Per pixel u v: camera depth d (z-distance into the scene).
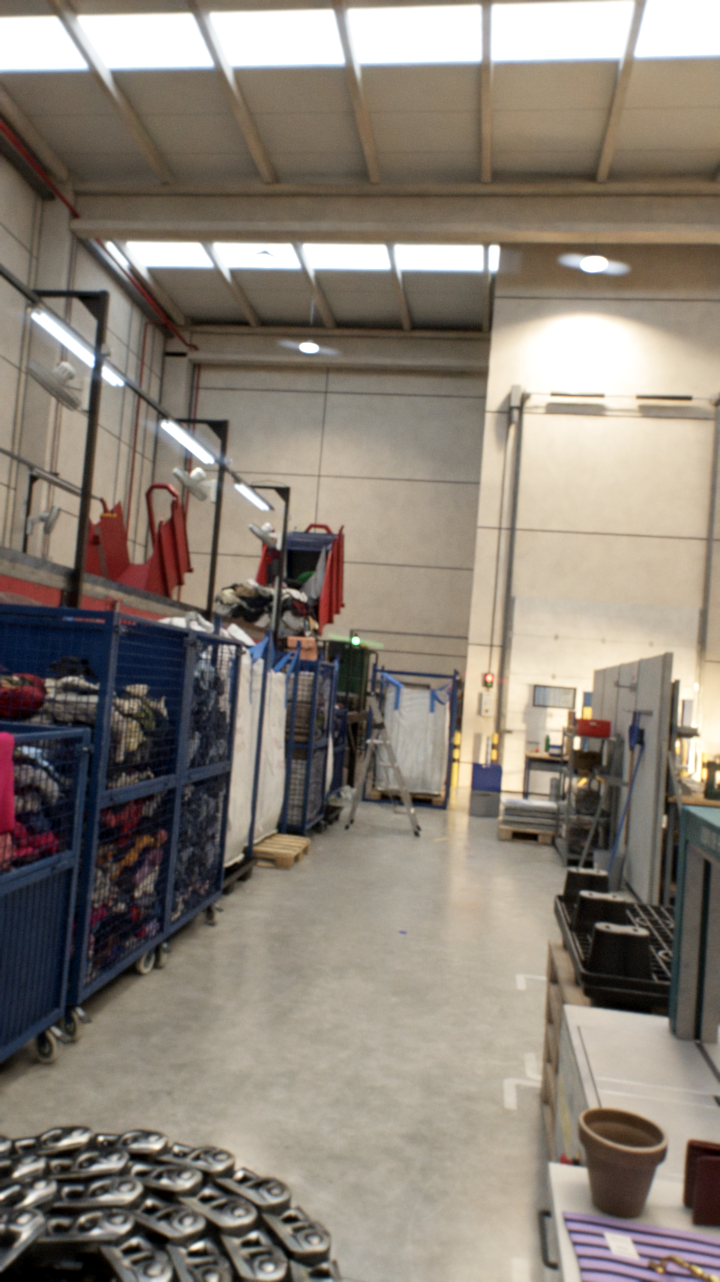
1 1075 3.387
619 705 9.003
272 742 7.696
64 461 17.081
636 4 10.682
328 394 21.430
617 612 14.951
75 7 11.799
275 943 5.344
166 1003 4.245
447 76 12.519
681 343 15.151
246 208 15.297
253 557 21.462
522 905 6.845
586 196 14.501
